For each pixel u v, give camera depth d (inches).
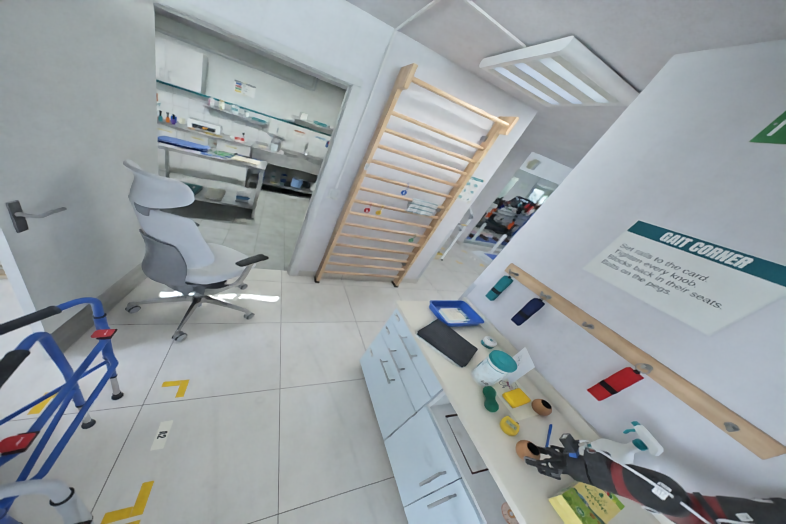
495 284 55.40
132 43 46.23
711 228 32.17
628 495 24.75
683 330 32.57
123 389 49.64
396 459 48.19
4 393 43.86
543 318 47.78
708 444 29.29
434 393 42.88
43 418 25.37
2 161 31.83
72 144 40.44
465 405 37.46
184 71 142.67
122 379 51.12
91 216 48.58
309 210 86.73
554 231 49.09
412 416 46.24
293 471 46.20
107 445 41.93
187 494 39.71
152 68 53.15
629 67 45.55
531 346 48.71
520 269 53.05
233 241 111.31
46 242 40.95
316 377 64.49
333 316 87.11
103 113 44.47
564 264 46.39
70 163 41.05
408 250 111.71
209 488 41.03
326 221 90.49
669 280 34.34
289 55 58.55
